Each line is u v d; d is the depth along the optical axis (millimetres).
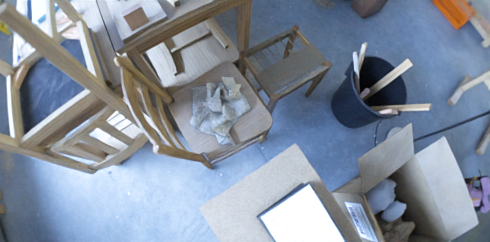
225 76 1084
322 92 1550
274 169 706
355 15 1792
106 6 827
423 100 1526
